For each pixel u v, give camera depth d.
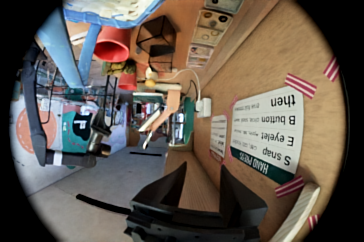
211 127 0.484
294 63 0.094
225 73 0.348
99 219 1.270
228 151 0.308
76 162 0.345
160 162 4.940
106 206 1.600
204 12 0.180
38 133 0.204
